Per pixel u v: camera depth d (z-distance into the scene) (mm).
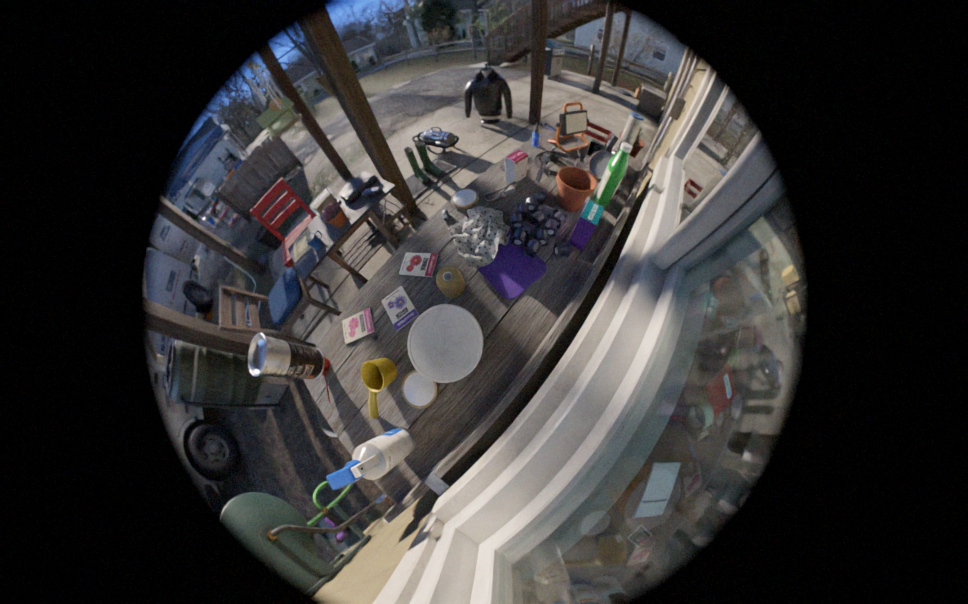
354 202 1184
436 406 457
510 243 576
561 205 595
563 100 2609
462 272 567
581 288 439
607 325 318
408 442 393
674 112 440
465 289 548
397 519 473
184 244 1553
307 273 1031
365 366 447
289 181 2892
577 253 545
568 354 327
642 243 361
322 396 492
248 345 1016
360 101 776
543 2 636
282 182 1121
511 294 524
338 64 507
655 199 400
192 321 571
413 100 3346
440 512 244
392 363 474
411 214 1797
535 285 528
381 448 305
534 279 530
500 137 2170
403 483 394
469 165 1998
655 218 365
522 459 244
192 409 838
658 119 2375
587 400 248
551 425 255
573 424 240
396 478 399
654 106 2156
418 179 2008
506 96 1913
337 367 517
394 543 271
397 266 603
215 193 1689
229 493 911
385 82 5308
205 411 1398
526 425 284
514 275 541
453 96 3056
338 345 540
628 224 662
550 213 557
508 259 559
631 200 511
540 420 284
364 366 443
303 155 3354
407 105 3208
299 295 1122
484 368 475
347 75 595
